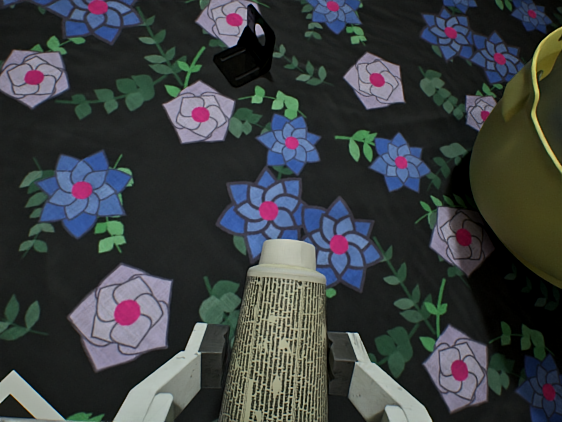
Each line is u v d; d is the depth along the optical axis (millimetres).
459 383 260
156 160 264
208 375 99
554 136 183
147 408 74
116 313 227
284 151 289
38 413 202
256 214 267
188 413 218
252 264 255
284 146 291
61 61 273
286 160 287
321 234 274
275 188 277
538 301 296
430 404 251
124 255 239
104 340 221
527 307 292
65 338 217
